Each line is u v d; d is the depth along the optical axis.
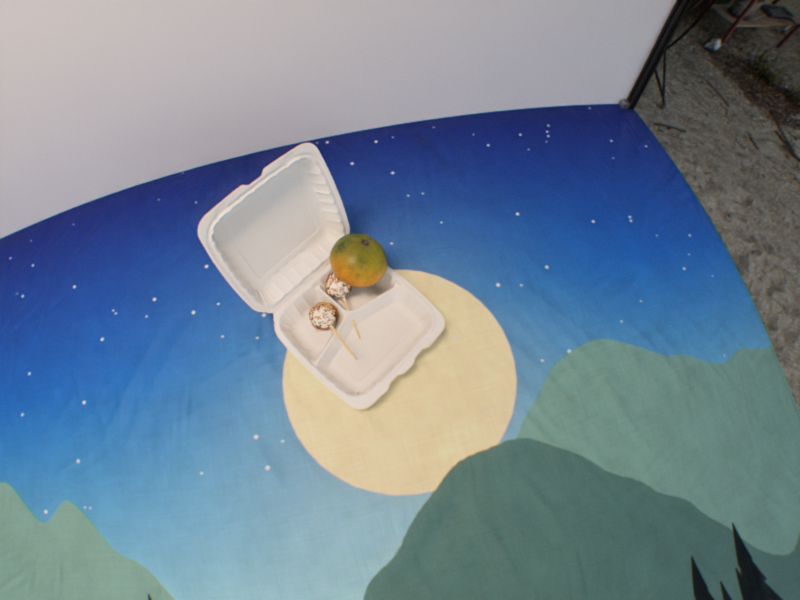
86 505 0.478
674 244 0.665
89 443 0.517
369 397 0.526
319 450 0.527
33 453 0.502
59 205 0.673
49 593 0.417
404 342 0.588
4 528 0.448
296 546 0.475
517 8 0.564
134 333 0.590
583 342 0.589
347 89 0.661
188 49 0.503
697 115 1.969
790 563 0.432
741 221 1.641
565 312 0.608
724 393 0.550
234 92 0.602
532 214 0.682
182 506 0.490
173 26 0.460
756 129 1.985
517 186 0.707
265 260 0.550
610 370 0.571
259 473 0.513
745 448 0.510
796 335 1.387
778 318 1.423
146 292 0.618
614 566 0.454
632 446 0.524
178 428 0.533
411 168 0.720
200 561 0.460
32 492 0.476
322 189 0.537
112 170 0.655
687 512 0.477
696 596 0.422
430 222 0.672
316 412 0.547
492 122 0.774
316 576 0.460
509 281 0.629
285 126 0.700
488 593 0.450
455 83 0.700
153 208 0.687
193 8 0.446
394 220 0.673
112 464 0.507
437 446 0.530
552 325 0.600
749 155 1.863
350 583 0.457
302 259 0.590
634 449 0.522
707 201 1.678
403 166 0.721
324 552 0.473
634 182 0.722
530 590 0.449
